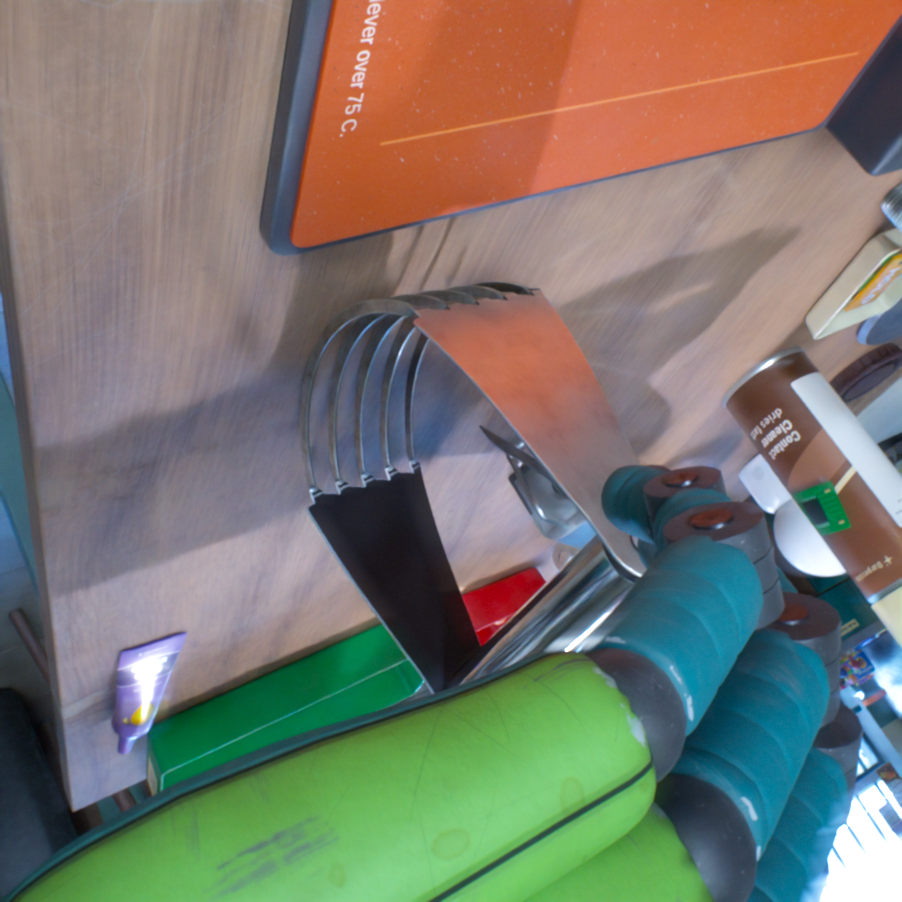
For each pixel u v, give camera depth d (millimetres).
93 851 87
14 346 258
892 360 724
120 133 206
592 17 234
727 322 495
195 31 195
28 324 241
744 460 793
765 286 479
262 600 495
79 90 193
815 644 142
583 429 263
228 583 452
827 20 287
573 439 259
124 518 349
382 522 349
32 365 255
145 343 271
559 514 434
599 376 468
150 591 415
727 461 764
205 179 230
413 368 352
